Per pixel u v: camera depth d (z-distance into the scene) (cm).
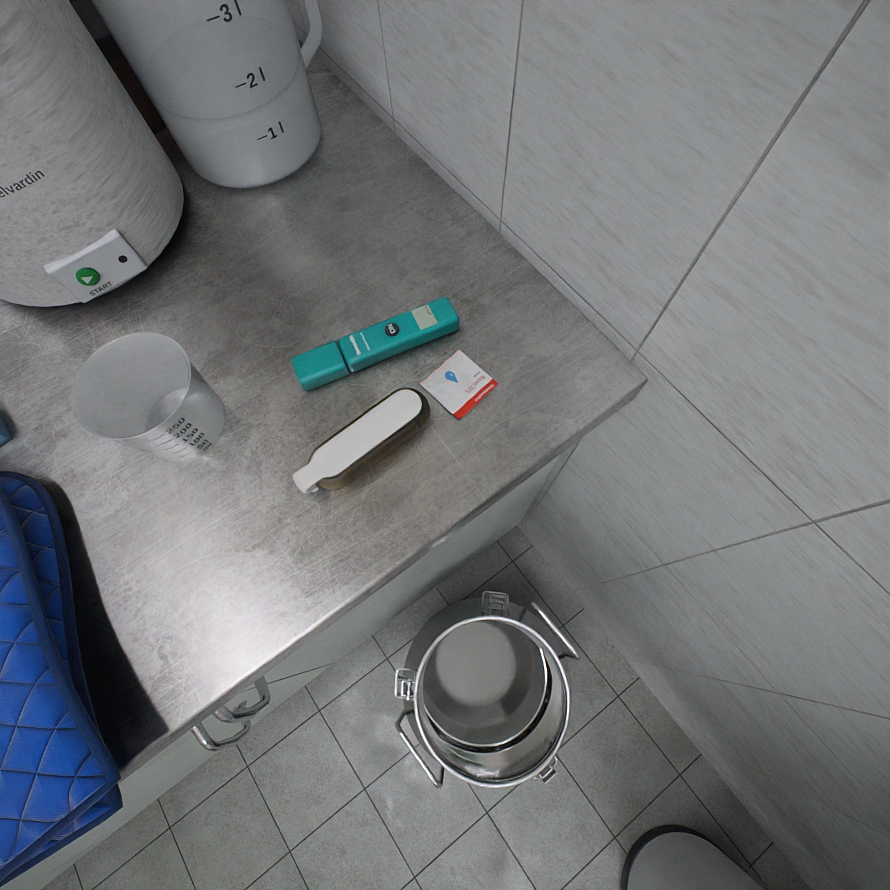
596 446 62.7
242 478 41.4
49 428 43.7
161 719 35.2
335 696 116.5
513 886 102.6
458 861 104.4
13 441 43.4
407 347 44.3
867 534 34.7
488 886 102.7
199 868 105.7
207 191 53.1
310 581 38.2
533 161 40.7
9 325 47.8
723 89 25.4
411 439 42.0
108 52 48.6
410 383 43.9
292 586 38.1
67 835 31.2
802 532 40.0
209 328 46.8
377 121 56.0
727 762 96.7
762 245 28.6
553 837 105.2
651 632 88.3
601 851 104.1
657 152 30.7
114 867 106.4
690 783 107.7
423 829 106.6
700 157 28.5
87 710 34.1
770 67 23.2
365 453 39.0
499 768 81.0
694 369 39.4
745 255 29.8
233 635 37.0
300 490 40.8
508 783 73.5
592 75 31.3
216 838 107.5
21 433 43.6
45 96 34.7
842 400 30.1
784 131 24.3
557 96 34.6
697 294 34.7
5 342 47.1
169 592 38.3
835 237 25.1
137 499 41.1
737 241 29.7
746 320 32.5
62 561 37.7
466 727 113.0
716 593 58.8
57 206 38.9
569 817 106.4
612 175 34.7
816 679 51.5
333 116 56.5
